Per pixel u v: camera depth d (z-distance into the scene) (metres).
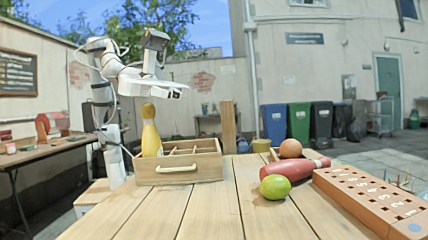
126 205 0.434
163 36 0.507
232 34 8.036
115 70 0.593
